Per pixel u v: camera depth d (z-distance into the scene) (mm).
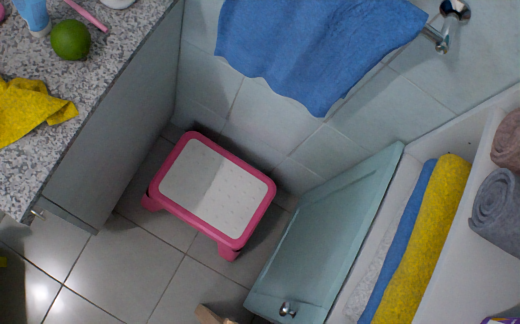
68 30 598
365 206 842
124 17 686
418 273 637
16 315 1265
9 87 572
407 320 612
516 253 506
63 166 684
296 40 613
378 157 932
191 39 933
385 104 795
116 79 676
